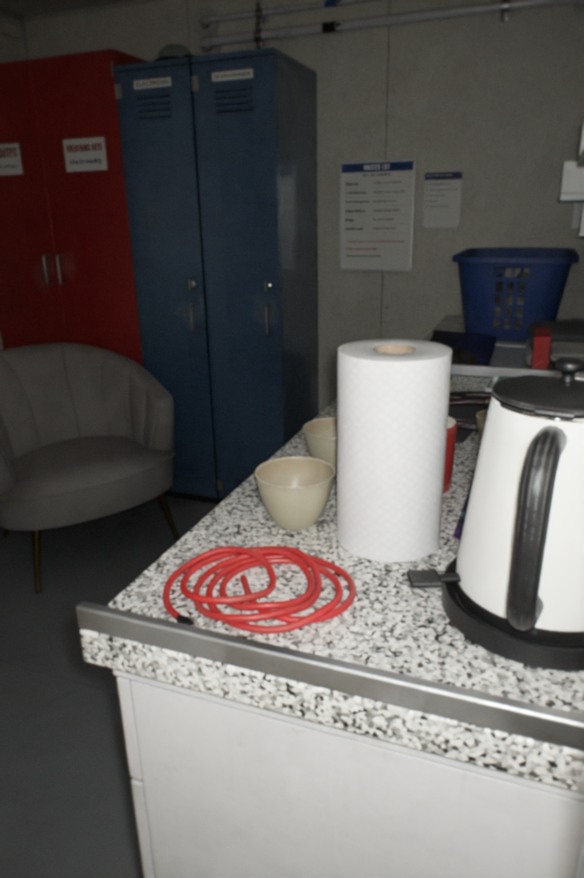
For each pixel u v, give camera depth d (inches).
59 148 104.71
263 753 23.64
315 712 21.30
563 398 20.47
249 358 104.50
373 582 26.85
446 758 20.74
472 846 21.52
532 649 21.42
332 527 31.59
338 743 22.18
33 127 105.18
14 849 54.65
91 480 91.25
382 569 27.81
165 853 27.73
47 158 106.08
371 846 23.19
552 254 98.06
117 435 109.16
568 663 21.26
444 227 104.78
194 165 97.36
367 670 20.23
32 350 106.54
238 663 21.83
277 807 24.29
